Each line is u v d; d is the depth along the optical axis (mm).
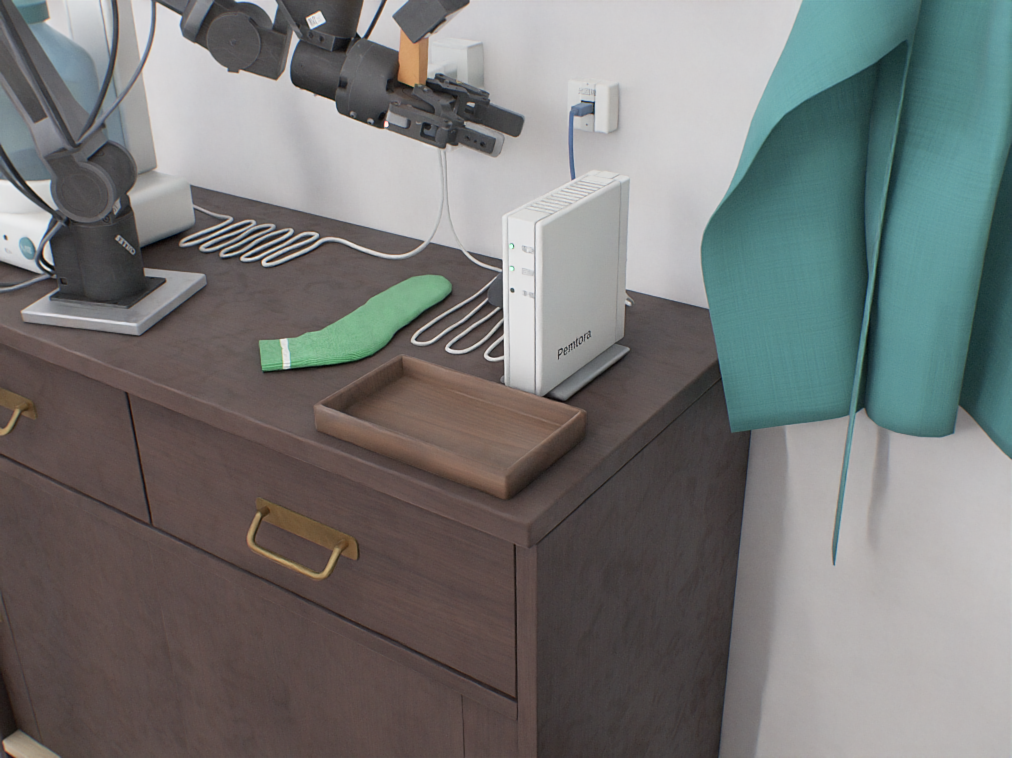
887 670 1264
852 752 1339
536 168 1269
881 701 1285
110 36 1314
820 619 1289
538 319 968
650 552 1065
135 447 1149
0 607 1560
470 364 1082
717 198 1156
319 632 1092
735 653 1382
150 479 1156
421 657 1009
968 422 1096
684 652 1221
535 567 877
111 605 1368
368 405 1003
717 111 1118
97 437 1183
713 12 1081
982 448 1099
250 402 1022
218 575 1150
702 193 1163
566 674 975
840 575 1250
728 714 1429
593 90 1163
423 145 1271
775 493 1257
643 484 1009
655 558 1079
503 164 1293
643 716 1165
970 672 1204
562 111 1220
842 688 1310
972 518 1133
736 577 1306
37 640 1533
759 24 1060
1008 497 1103
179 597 1221
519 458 920
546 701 955
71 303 1193
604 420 983
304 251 1342
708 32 1092
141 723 1449
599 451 938
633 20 1131
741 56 1082
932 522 1160
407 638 1011
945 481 1134
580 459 927
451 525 917
